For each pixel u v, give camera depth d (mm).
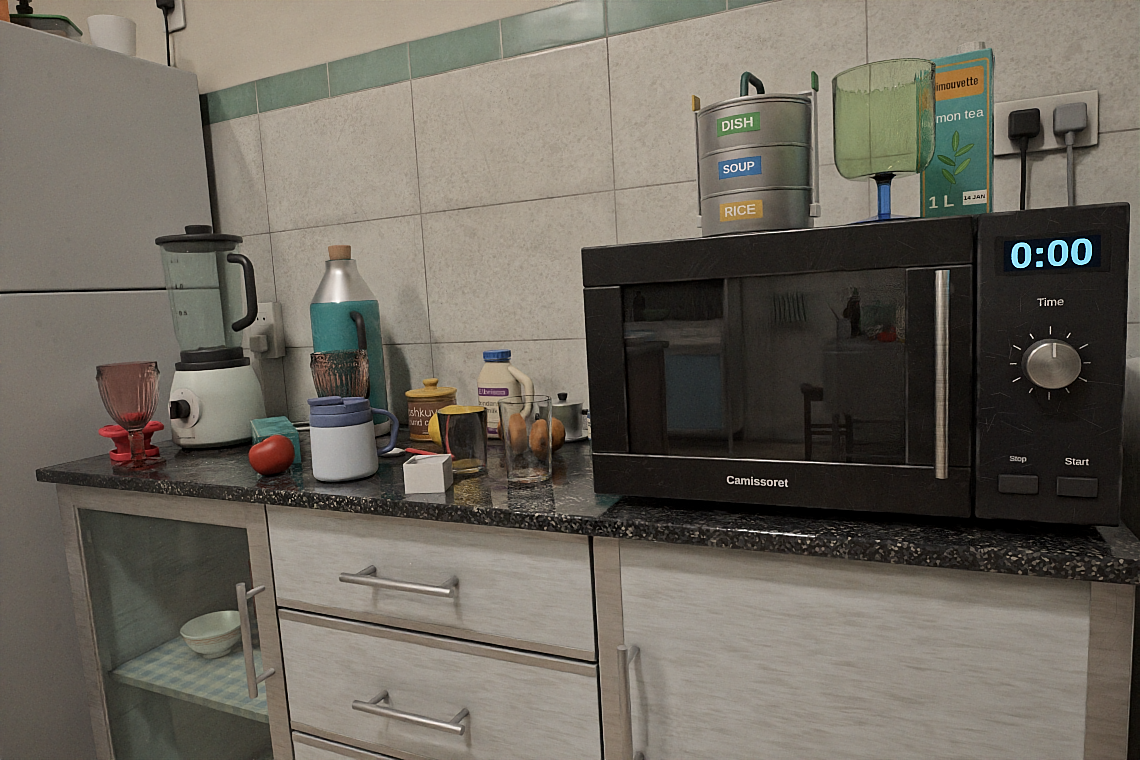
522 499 874
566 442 1199
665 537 755
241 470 1126
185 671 1296
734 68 1137
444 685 939
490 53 1310
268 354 1595
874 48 1051
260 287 1620
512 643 883
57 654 1308
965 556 638
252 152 1580
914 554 655
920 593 681
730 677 772
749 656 760
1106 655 622
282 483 1025
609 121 1233
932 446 673
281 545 1031
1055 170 978
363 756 1016
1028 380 634
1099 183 959
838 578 711
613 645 825
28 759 1261
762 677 757
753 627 754
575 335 1311
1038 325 625
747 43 1124
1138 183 941
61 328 1317
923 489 681
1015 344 634
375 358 1339
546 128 1283
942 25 1011
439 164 1384
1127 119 938
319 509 959
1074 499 630
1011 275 628
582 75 1242
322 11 1457
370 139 1444
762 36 1113
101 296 1384
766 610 746
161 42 1659
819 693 733
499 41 1299
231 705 1175
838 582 711
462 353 1417
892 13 1035
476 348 1403
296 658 1049
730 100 825
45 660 1289
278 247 1583
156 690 1256
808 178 845
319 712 1043
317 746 1053
